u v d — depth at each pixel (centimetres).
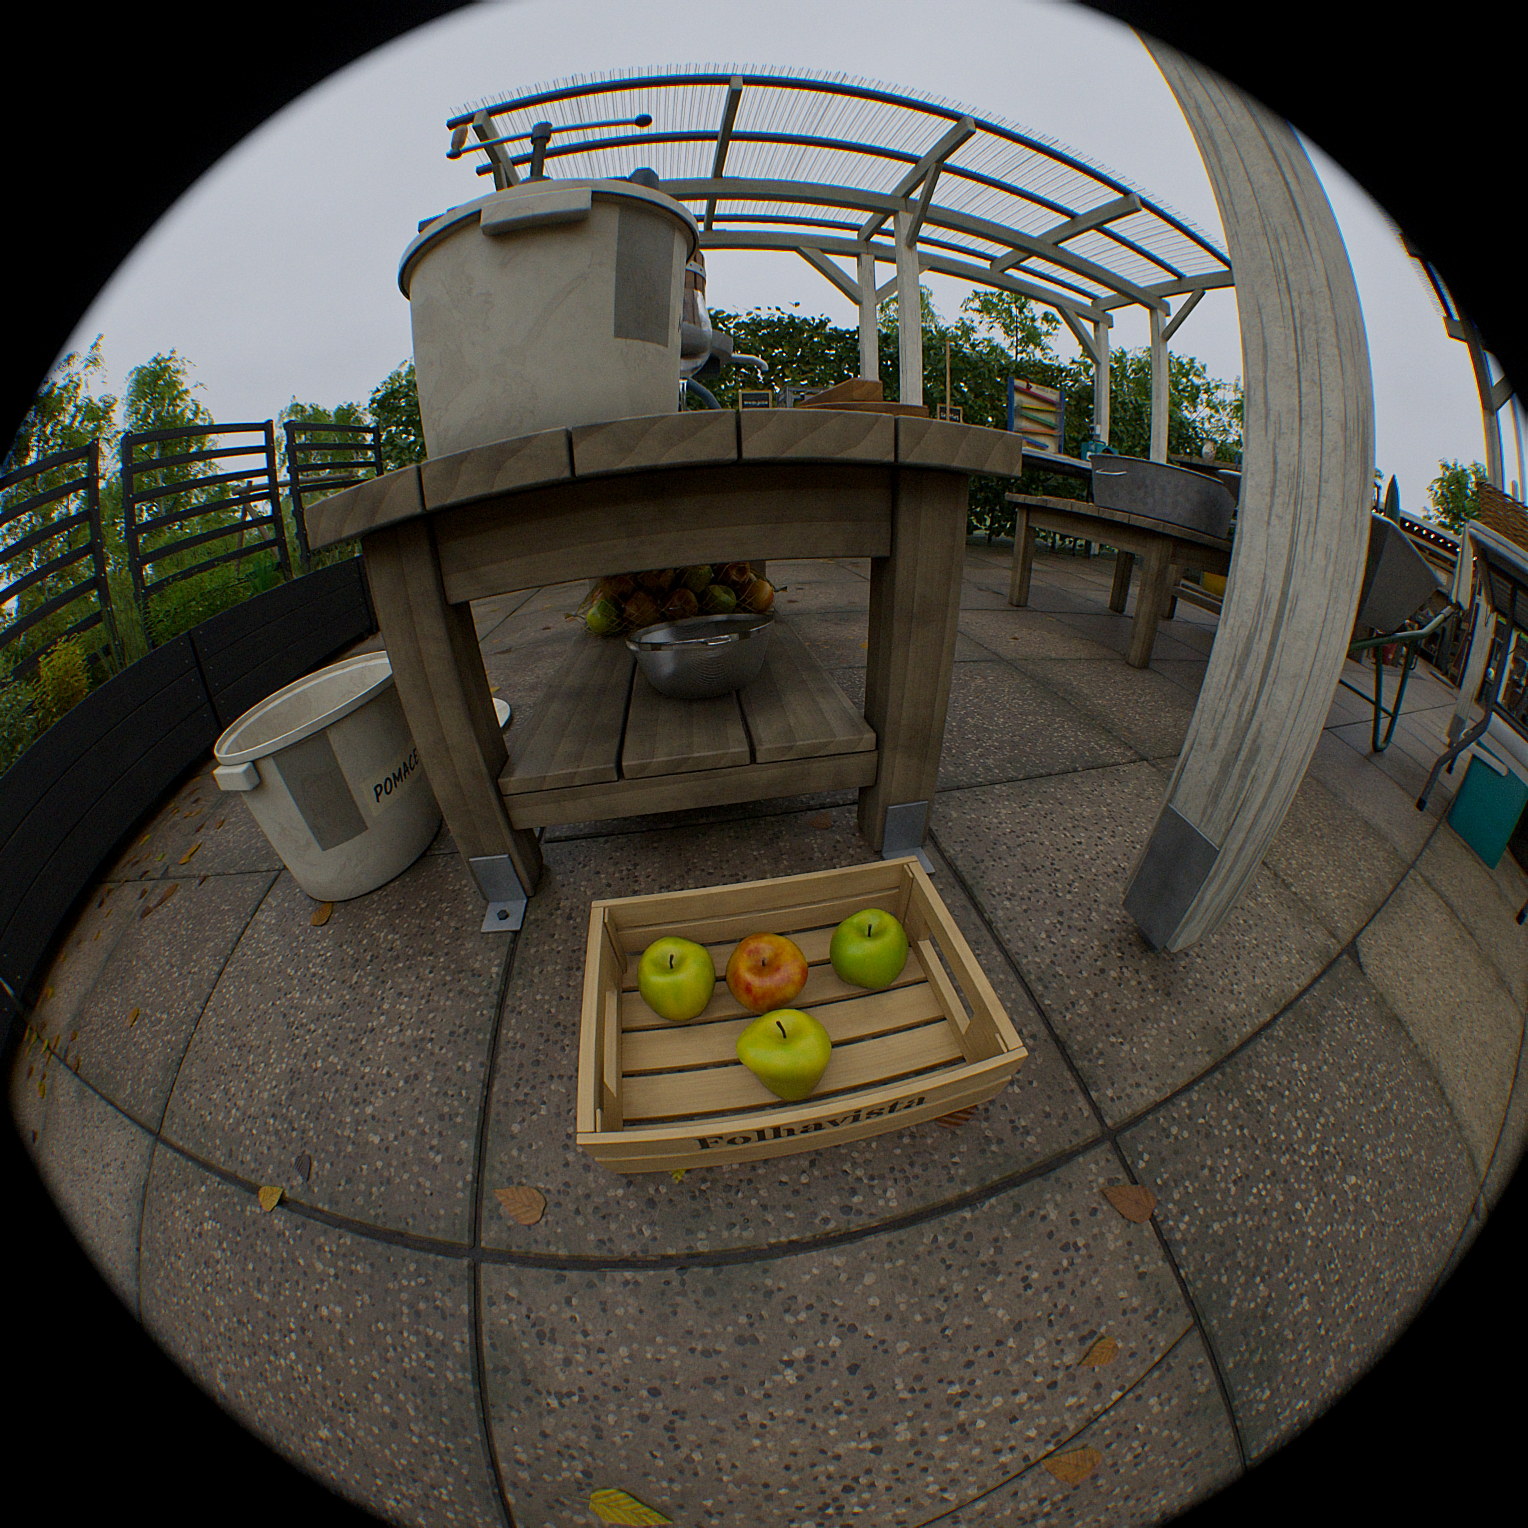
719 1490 8.3
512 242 20.9
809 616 151.7
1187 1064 32.1
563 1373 15.3
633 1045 38.7
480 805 46.7
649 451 30.3
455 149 24.9
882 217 169.6
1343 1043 26.3
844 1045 39.5
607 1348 17.8
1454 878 35.5
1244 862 32.6
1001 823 64.1
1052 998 41.2
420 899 53.4
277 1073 29.6
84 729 37.7
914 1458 10.0
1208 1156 24.1
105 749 46.2
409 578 33.9
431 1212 23.8
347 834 48.3
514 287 23.9
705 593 86.8
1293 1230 14.1
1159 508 104.5
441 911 51.9
